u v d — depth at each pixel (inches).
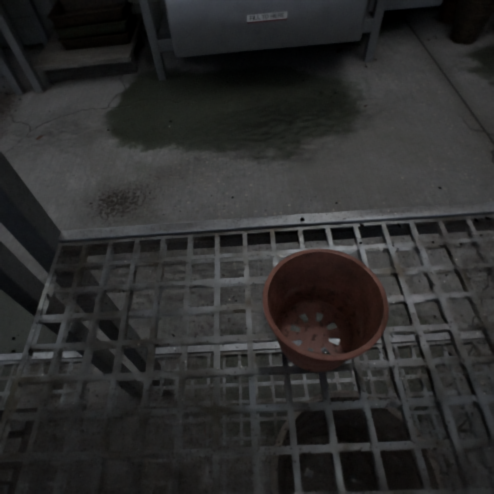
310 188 50.01
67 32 68.51
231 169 53.69
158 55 66.81
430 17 77.14
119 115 64.87
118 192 52.94
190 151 57.01
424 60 67.10
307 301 12.88
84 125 64.02
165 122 62.28
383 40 72.85
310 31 56.49
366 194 48.48
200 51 58.82
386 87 62.89
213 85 68.03
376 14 61.54
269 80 67.39
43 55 71.34
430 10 79.11
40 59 70.40
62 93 71.42
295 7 53.67
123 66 72.25
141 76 72.52
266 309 10.09
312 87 64.78
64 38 69.53
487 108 57.14
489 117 55.79
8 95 72.99
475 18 64.65
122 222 49.36
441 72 64.26
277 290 11.35
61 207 52.19
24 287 18.10
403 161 51.61
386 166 51.30
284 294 11.96
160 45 65.34
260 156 54.84
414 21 76.65
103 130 62.56
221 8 53.66
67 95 70.78
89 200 52.51
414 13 78.88
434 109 58.11
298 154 54.38
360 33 56.86
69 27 67.66
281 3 53.21
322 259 11.27
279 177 51.81
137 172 55.18
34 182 56.04
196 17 54.62
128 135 61.02
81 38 69.34
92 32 68.77
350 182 50.04
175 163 55.62
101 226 49.28
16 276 17.54
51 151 60.38
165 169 55.00
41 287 19.58
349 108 60.14
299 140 56.29
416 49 69.70
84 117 65.55
